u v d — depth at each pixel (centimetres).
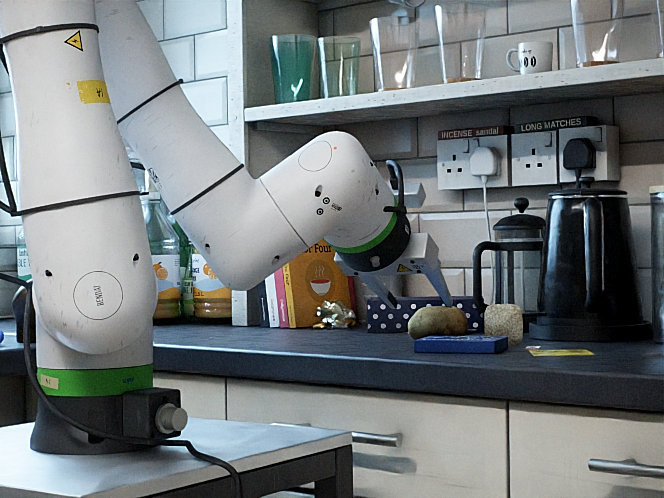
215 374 180.9
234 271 147.1
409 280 228.1
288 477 143.7
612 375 137.3
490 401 150.6
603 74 176.5
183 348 184.9
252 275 147.7
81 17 125.5
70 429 140.3
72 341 125.4
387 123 231.1
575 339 178.9
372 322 203.8
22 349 184.9
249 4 228.0
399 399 160.0
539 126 204.3
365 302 224.5
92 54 126.5
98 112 125.7
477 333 199.5
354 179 145.8
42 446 141.5
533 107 209.8
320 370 166.5
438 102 203.3
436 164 223.7
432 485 156.7
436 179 223.7
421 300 202.9
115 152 126.2
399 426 160.1
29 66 124.1
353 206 147.5
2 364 182.1
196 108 266.1
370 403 163.3
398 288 223.3
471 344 163.2
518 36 211.8
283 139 234.3
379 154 232.5
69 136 123.6
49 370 142.1
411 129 227.4
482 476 151.5
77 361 140.5
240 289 149.8
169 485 126.5
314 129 238.9
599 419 140.7
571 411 143.1
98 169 124.1
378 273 165.4
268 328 220.3
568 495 143.5
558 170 202.4
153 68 144.4
